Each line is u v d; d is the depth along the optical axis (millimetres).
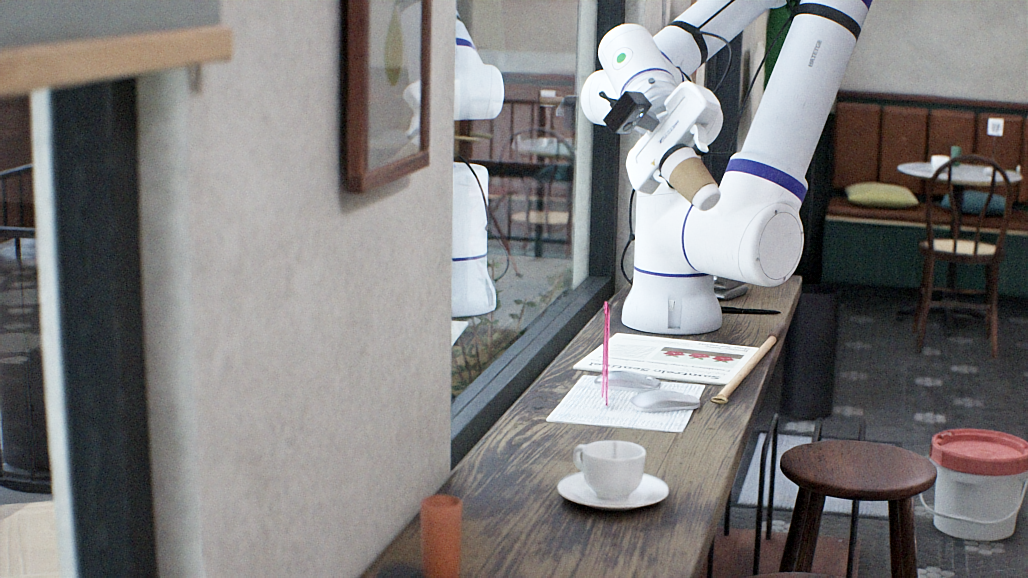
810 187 8508
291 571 1598
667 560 1900
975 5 8102
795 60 2925
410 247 1911
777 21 5902
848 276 8083
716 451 2326
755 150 2912
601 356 2816
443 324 2086
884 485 3142
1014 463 4666
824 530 4794
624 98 2476
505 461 2239
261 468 1497
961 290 7310
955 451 4820
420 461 2033
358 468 1787
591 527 1998
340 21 1595
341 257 1671
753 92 5546
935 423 5966
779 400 6184
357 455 1780
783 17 5899
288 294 1529
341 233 1663
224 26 1238
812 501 3196
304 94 1518
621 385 2613
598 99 2795
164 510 1368
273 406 1515
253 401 1464
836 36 2928
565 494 2068
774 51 5914
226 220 1365
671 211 2972
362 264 1741
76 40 1020
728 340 3000
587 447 2093
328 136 1596
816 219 8551
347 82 1635
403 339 1916
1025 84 8173
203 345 1341
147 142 1276
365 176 1626
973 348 7179
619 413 2487
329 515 1702
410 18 1744
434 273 2023
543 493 2115
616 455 2122
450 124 2032
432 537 1770
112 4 1064
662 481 2129
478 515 2022
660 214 2984
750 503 5002
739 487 5145
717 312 3071
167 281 1307
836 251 8058
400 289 1887
